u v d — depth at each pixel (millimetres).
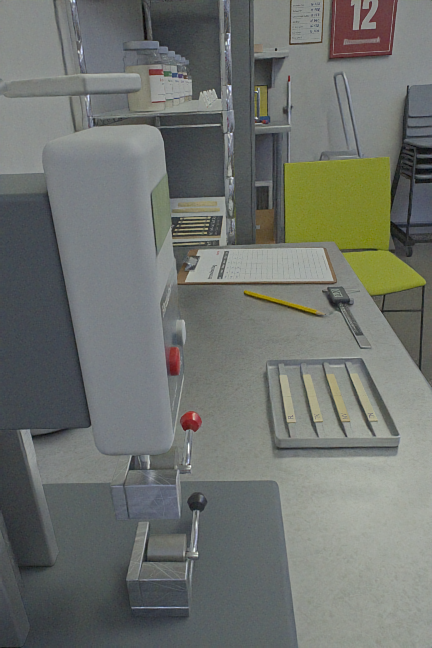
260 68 3587
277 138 3359
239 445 537
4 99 827
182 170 2402
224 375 669
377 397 598
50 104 1034
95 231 196
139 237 197
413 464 500
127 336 215
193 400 619
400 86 3611
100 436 240
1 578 287
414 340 2414
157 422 235
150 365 222
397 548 412
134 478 284
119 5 1714
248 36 2155
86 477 504
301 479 487
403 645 343
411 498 460
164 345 222
